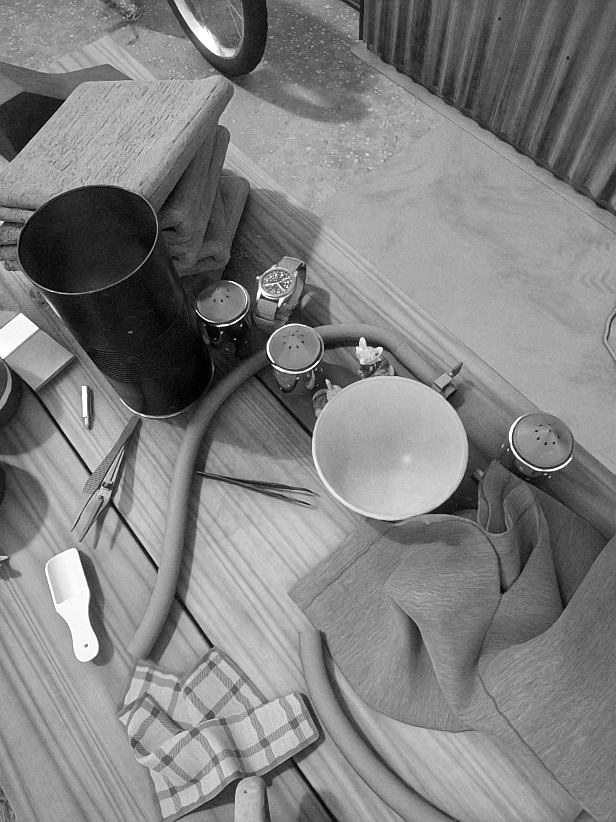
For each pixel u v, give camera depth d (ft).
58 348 1.952
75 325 1.399
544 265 5.198
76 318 1.361
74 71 2.503
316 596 1.566
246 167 2.334
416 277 5.207
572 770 1.297
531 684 1.351
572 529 1.583
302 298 2.040
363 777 1.370
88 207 1.458
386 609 1.561
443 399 1.620
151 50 6.840
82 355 1.980
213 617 1.588
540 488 1.703
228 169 2.334
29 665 1.557
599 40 4.497
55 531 1.715
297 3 7.111
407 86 6.332
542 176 5.664
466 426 1.799
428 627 1.427
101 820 1.397
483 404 1.829
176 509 1.665
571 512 1.613
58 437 1.849
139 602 1.615
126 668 1.542
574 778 1.293
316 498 1.721
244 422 1.841
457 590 1.412
